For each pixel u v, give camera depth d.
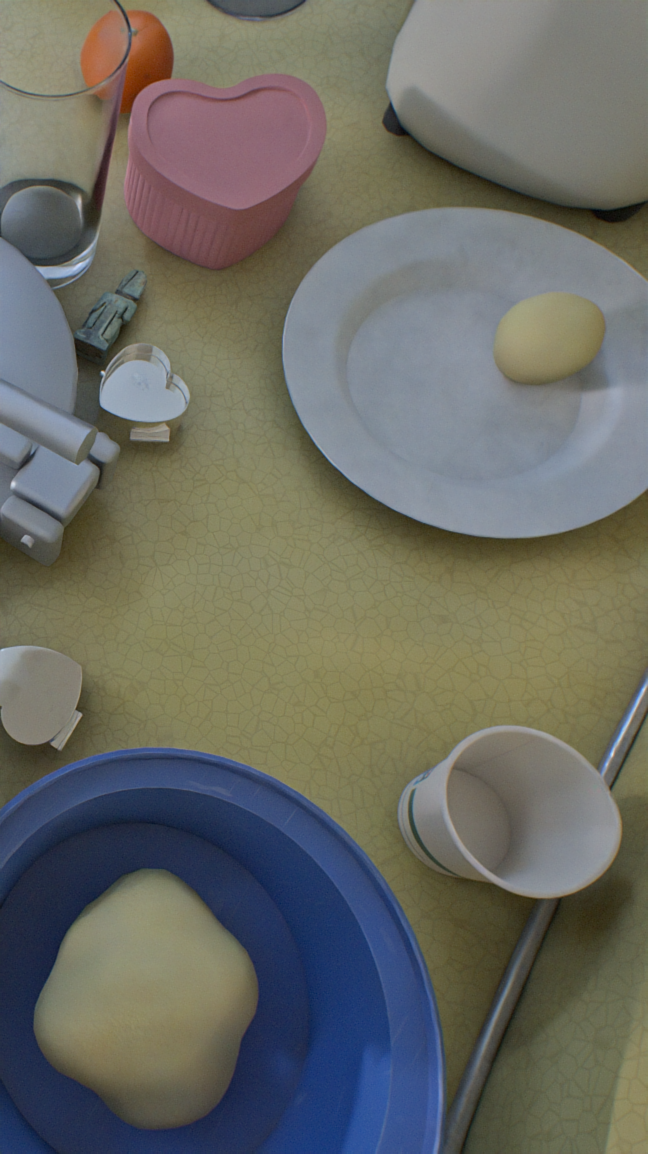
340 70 0.541
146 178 0.468
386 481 0.433
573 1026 0.334
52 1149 0.351
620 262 0.470
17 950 0.376
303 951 0.371
